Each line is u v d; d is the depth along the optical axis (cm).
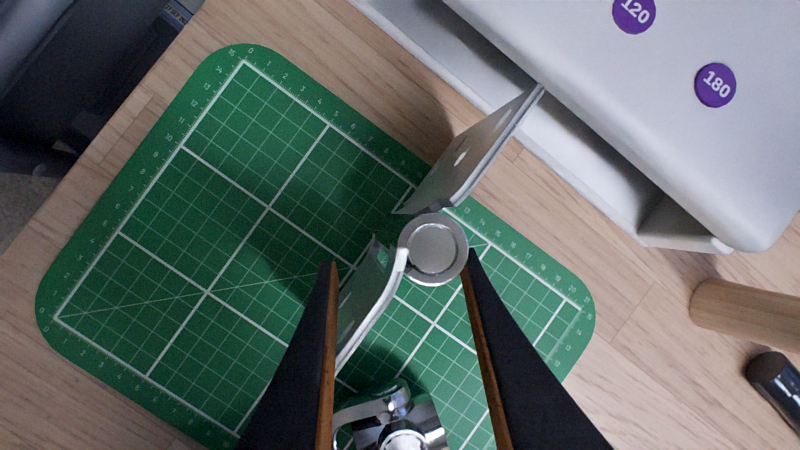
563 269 27.7
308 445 11.3
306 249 26.0
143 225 25.0
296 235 25.9
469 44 26.0
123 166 25.0
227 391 25.8
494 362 13.0
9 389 24.7
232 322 25.7
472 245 27.1
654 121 18.7
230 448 25.9
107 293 24.9
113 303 25.0
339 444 26.6
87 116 60.2
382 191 26.4
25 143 29.8
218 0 25.3
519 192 27.5
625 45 18.5
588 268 28.1
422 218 15.1
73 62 30.2
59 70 29.5
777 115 19.3
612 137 19.5
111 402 25.4
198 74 25.1
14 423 24.8
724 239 20.6
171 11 54.9
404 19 25.6
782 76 19.3
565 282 27.8
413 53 25.9
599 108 18.8
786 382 27.4
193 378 25.6
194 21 25.2
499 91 26.3
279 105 25.6
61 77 30.1
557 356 27.9
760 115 19.3
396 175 26.4
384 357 26.7
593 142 27.0
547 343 27.8
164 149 25.0
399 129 26.6
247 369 25.9
